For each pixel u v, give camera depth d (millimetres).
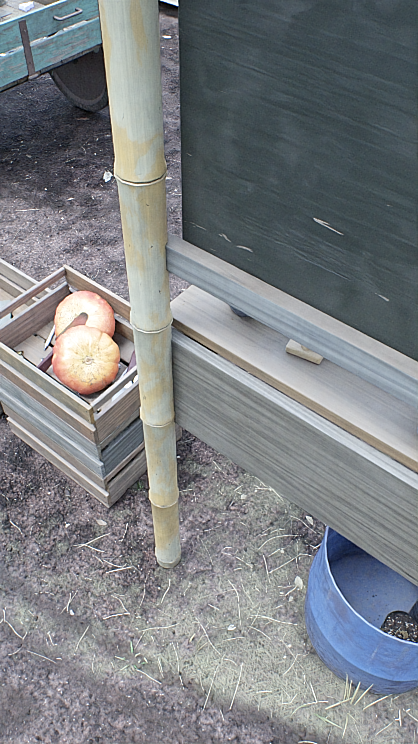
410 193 664
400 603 1704
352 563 1776
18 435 2019
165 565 1751
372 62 607
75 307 1757
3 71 2482
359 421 964
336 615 1375
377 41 592
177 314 1110
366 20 587
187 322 1098
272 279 880
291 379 1017
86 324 1740
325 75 646
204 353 1084
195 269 931
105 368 1675
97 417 1560
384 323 796
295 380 1016
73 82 3386
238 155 784
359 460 964
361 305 803
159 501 1485
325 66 640
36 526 1836
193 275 943
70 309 1765
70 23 2619
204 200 872
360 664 1421
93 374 1662
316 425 989
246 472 1969
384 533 1040
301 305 861
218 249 915
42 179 3015
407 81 596
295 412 1005
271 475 1165
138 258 937
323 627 1473
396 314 775
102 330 1743
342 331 830
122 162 824
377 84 617
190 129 810
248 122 744
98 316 1741
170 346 1113
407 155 641
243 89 721
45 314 1871
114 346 1696
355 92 636
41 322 1875
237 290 898
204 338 1081
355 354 822
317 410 998
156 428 1260
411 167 646
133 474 1882
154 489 1452
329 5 601
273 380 1025
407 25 567
